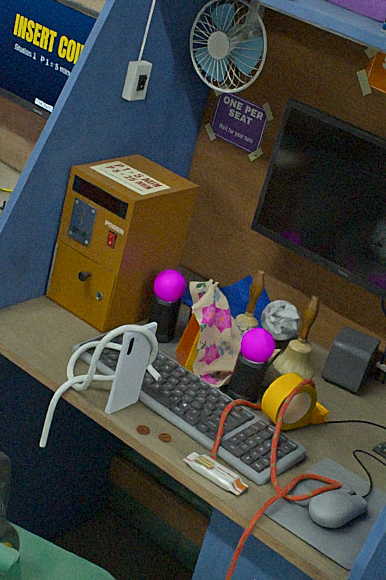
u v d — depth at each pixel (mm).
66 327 1881
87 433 2345
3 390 2008
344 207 1860
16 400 2059
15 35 2287
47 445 2231
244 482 1589
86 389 1712
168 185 1878
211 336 1803
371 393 1943
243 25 1810
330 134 1846
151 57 1896
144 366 1678
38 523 2356
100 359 1780
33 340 1811
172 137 2070
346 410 1863
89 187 1829
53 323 1882
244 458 1612
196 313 1773
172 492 2418
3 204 2270
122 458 2488
